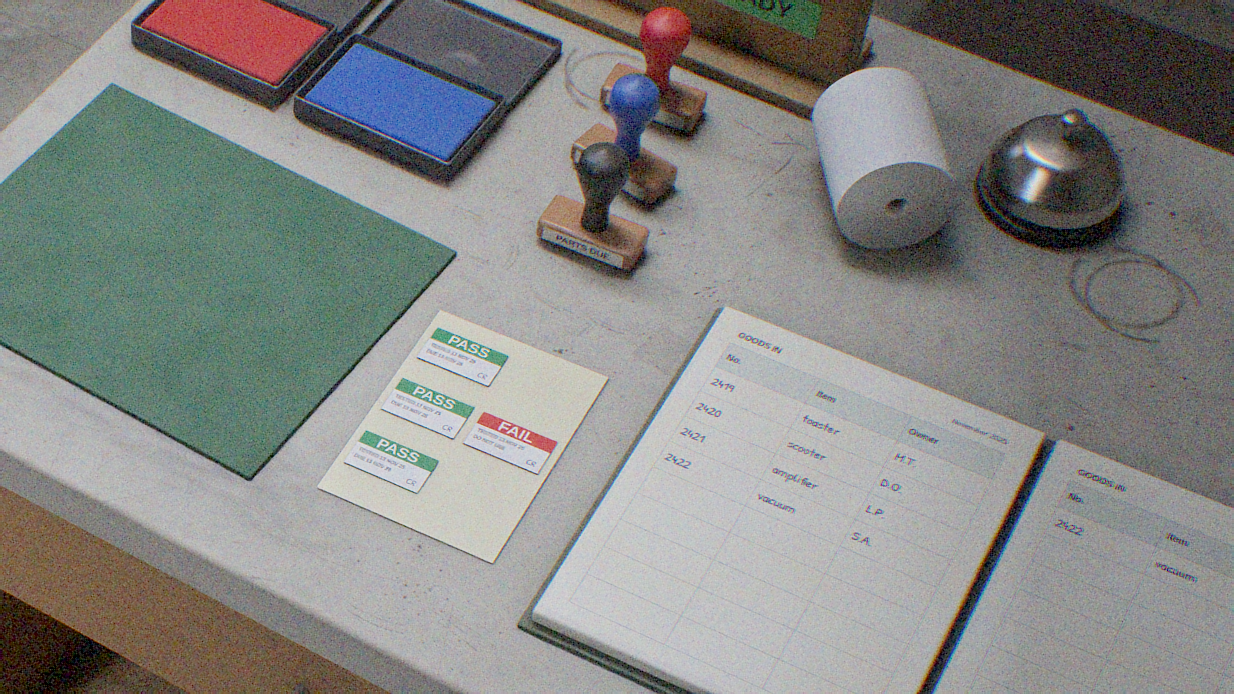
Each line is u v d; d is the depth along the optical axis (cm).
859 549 131.9
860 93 146.8
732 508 133.6
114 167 151.7
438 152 151.0
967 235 148.5
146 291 145.1
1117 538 132.4
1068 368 141.8
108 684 187.9
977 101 156.0
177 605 142.3
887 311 144.6
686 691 127.2
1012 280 146.2
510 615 130.6
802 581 130.5
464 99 154.0
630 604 129.6
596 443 138.2
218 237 147.9
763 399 138.6
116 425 138.9
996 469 135.4
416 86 154.7
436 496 135.6
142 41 158.5
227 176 151.2
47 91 156.5
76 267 146.3
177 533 134.1
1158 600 129.8
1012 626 128.7
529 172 151.9
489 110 153.5
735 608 129.4
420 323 143.9
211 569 133.6
